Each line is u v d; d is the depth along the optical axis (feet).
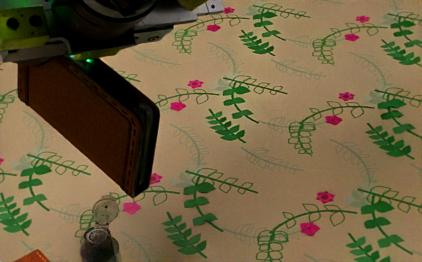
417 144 3.407
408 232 3.034
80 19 1.837
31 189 3.332
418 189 3.204
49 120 2.354
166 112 3.670
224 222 3.128
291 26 4.152
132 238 3.091
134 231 3.119
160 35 2.101
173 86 3.817
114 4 1.671
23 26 1.819
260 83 3.796
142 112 2.078
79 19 1.839
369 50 3.950
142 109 2.076
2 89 3.878
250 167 3.358
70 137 2.318
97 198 3.269
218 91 3.768
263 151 3.429
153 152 2.178
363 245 2.998
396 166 3.312
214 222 3.131
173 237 3.083
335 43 4.013
